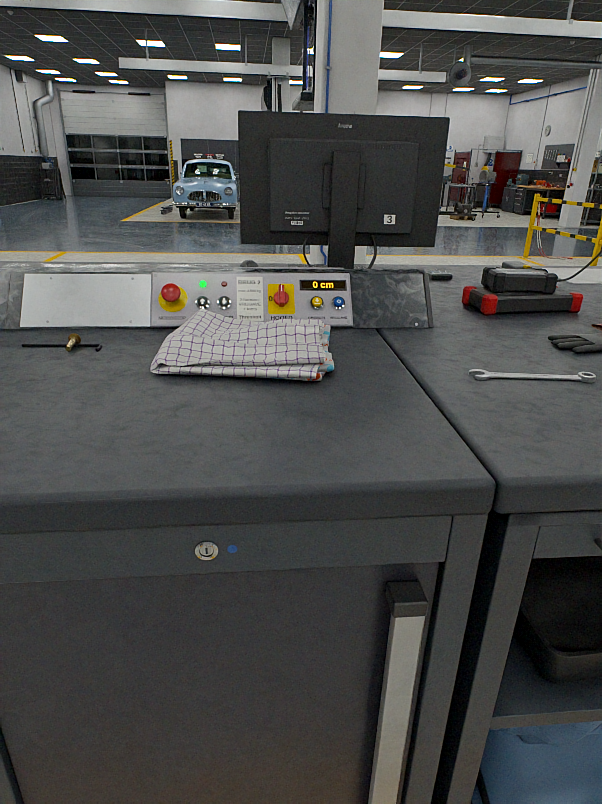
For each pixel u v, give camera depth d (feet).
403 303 3.965
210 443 2.231
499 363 3.248
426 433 2.365
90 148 67.446
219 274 3.853
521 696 2.904
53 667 2.270
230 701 2.462
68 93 65.003
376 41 11.227
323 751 2.675
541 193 57.241
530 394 2.809
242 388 2.786
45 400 2.587
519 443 2.300
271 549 2.086
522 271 4.489
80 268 3.900
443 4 29.624
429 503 2.019
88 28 37.209
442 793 3.058
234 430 2.346
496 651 2.528
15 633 2.175
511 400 2.729
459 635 2.380
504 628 2.470
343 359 3.245
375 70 11.440
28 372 2.919
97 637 2.227
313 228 4.707
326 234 4.817
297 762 2.690
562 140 53.981
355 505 1.989
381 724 2.434
